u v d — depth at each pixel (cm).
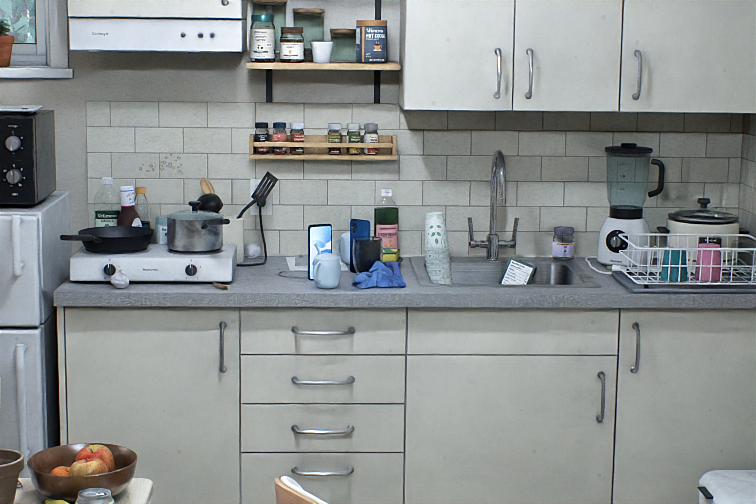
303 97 440.7
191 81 438.3
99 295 385.3
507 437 401.3
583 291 394.9
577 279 418.4
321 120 441.4
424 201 447.1
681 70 412.2
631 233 430.9
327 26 437.4
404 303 389.4
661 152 447.9
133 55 436.2
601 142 446.5
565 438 402.1
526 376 398.6
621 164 429.0
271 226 446.2
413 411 398.8
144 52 436.2
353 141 437.4
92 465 263.8
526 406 400.0
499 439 401.3
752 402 402.8
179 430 396.7
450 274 431.4
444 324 395.0
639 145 447.2
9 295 386.9
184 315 391.3
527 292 392.4
